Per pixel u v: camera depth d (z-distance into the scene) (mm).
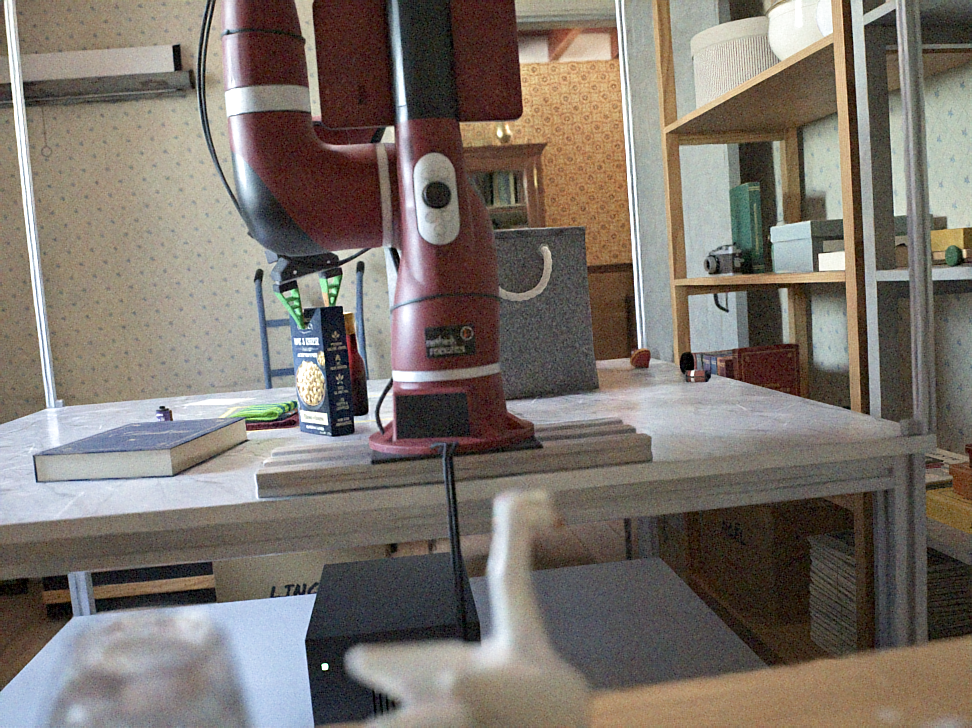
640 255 2321
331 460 1084
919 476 1091
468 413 1026
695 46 2241
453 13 1086
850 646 1845
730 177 2641
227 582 2413
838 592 1863
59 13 3187
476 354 1048
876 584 1545
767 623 2133
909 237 1068
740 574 2284
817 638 1982
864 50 1435
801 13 1812
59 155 3230
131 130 3255
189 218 3309
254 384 3390
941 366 1964
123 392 3331
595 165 5823
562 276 1739
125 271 3295
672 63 2435
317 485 1016
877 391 1495
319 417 1437
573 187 5817
